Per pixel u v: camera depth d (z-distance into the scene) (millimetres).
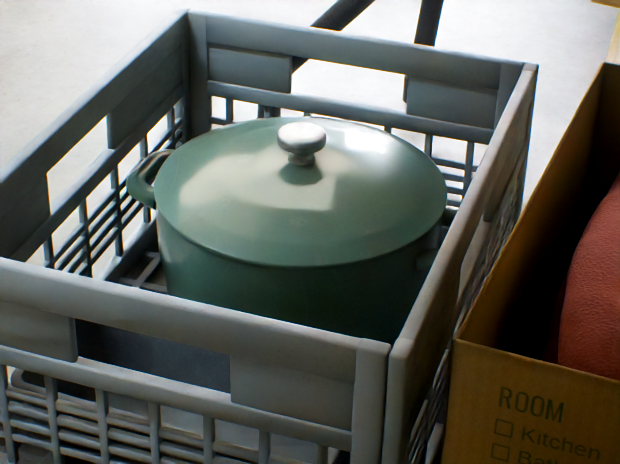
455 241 869
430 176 1084
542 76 1559
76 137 1025
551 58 1605
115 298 812
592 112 1058
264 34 1176
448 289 862
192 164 1081
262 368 803
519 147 1107
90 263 1102
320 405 803
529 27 1685
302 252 984
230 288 1005
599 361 764
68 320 838
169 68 1185
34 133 1407
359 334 1029
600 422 727
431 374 861
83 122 1032
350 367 777
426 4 1418
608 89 1076
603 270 826
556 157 931
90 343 1021
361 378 778
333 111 1192
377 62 1153
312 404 804
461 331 747
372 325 1030
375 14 1707
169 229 1032
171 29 1167
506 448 763
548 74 1565
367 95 1503
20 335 859
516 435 755
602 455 737
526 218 865
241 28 1180
